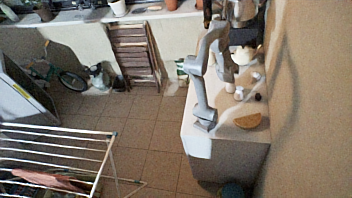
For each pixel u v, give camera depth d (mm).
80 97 2669
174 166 1888
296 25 692
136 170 1938
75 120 2454
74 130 1196
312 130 524
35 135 2360
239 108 1144
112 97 2559
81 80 2507
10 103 1993
